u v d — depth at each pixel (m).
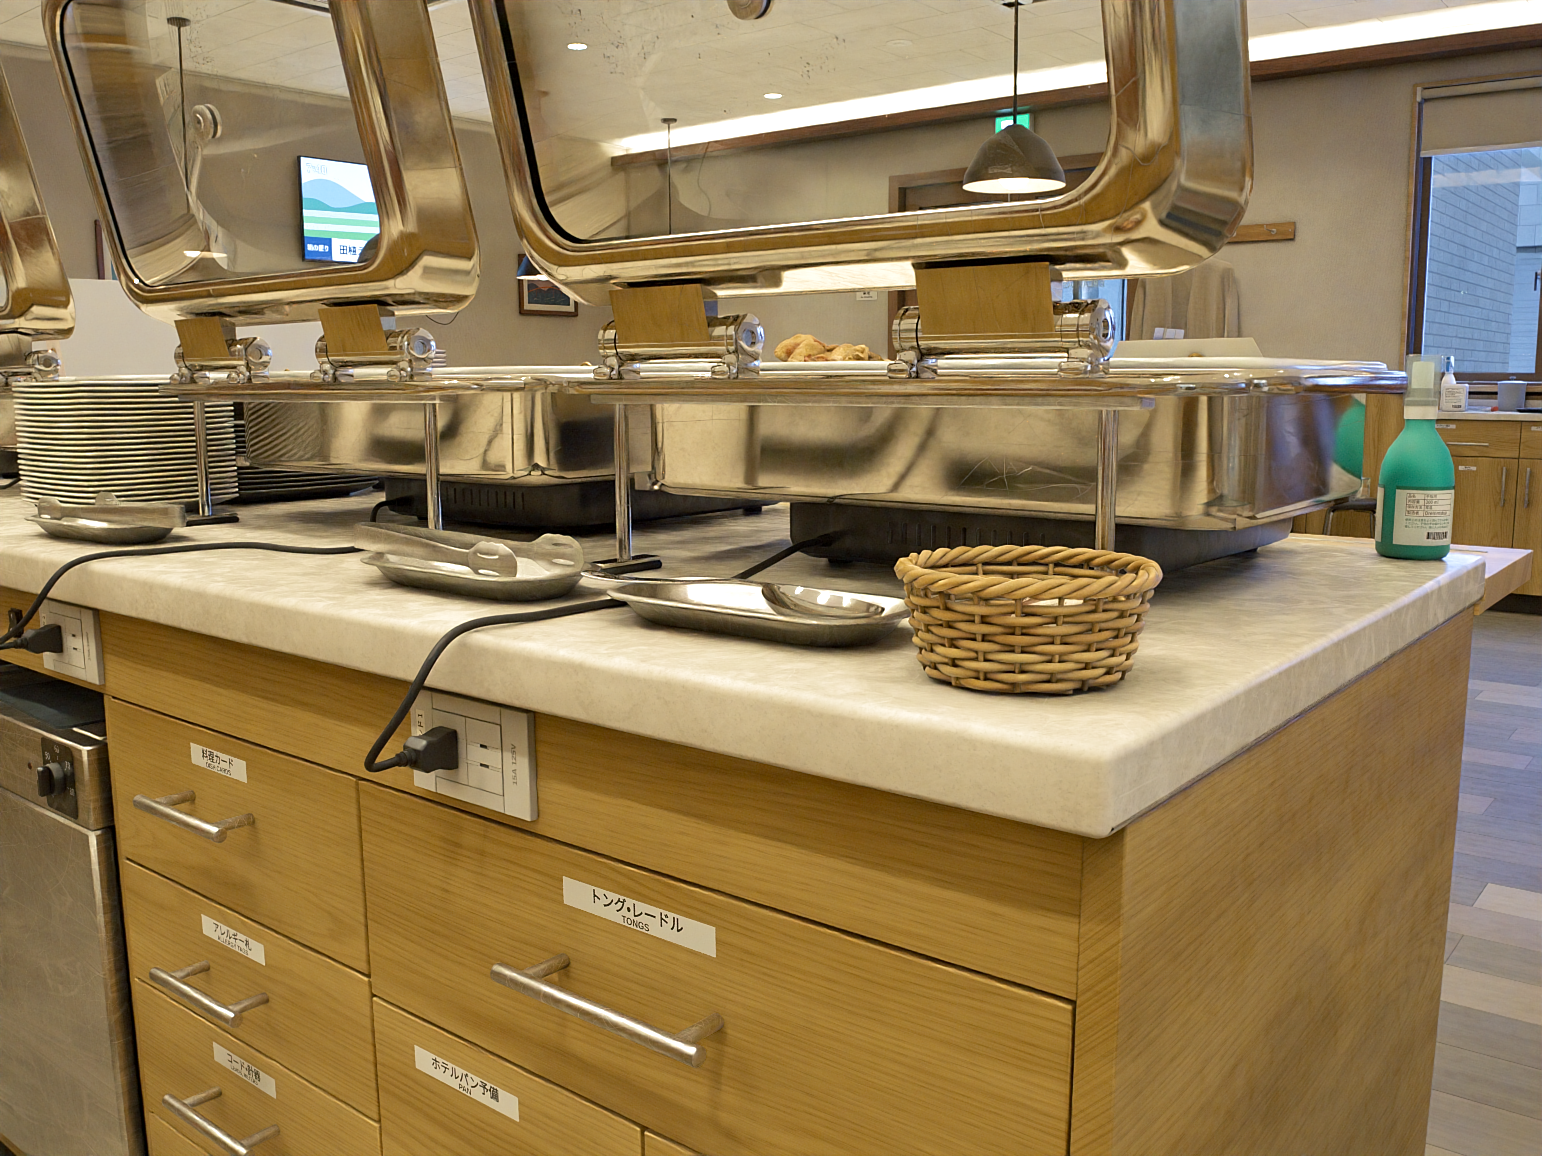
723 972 0.741
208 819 1.105
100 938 1.245
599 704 0.734
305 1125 1.068
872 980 0.675
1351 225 6.223
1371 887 0.931
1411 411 1.102
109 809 1.237
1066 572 0.725
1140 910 0.594
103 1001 1.258
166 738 1.136
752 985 0.728
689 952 0.757
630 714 0.719
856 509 1.036
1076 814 0.556
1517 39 5.554
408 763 0.834
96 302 3.593
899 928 0.660
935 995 0.651
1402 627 0.912
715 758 0.725
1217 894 0.674
